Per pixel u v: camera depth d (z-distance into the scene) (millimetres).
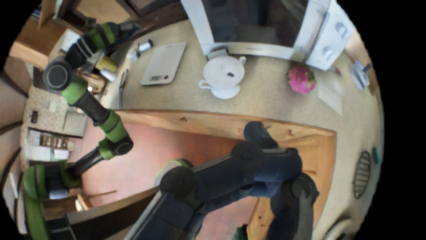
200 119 490
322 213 114
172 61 367
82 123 2615
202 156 1200
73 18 253
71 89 146
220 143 1150
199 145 1233
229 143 1114
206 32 228
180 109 339
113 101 513
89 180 2238
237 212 947
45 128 1461
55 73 95
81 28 368
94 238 246
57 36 247
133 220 496
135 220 505
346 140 112
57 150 3074
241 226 823
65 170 244
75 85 151
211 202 54
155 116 607
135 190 1494
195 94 328
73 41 451
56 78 103
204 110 309
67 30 304
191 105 327
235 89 253
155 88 397
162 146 1414
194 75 340
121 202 546
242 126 458
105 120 278
